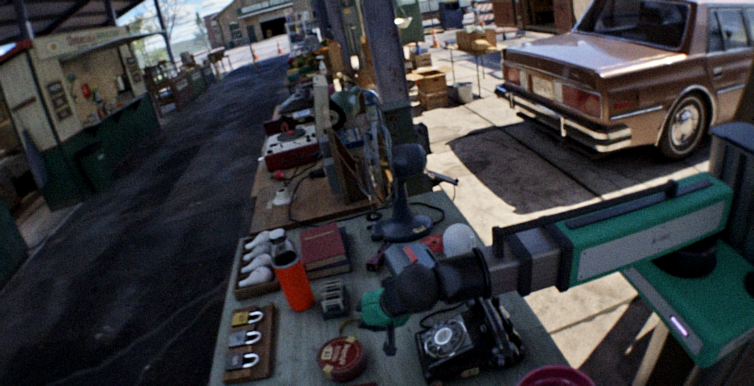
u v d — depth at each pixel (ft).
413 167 3.591
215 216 11.273
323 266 3.634
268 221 4.712
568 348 4.981
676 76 7.389
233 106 27.002
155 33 20.151
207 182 14.038
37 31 34.059
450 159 11.483
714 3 7.076
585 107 8.217
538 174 9.620
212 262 9.024
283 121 7.438
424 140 4.922
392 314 2.024
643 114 7.691
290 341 2.996
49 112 13.887
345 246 3.869
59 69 14.887
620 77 7.374
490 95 16.686
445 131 13.651
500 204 8.769
